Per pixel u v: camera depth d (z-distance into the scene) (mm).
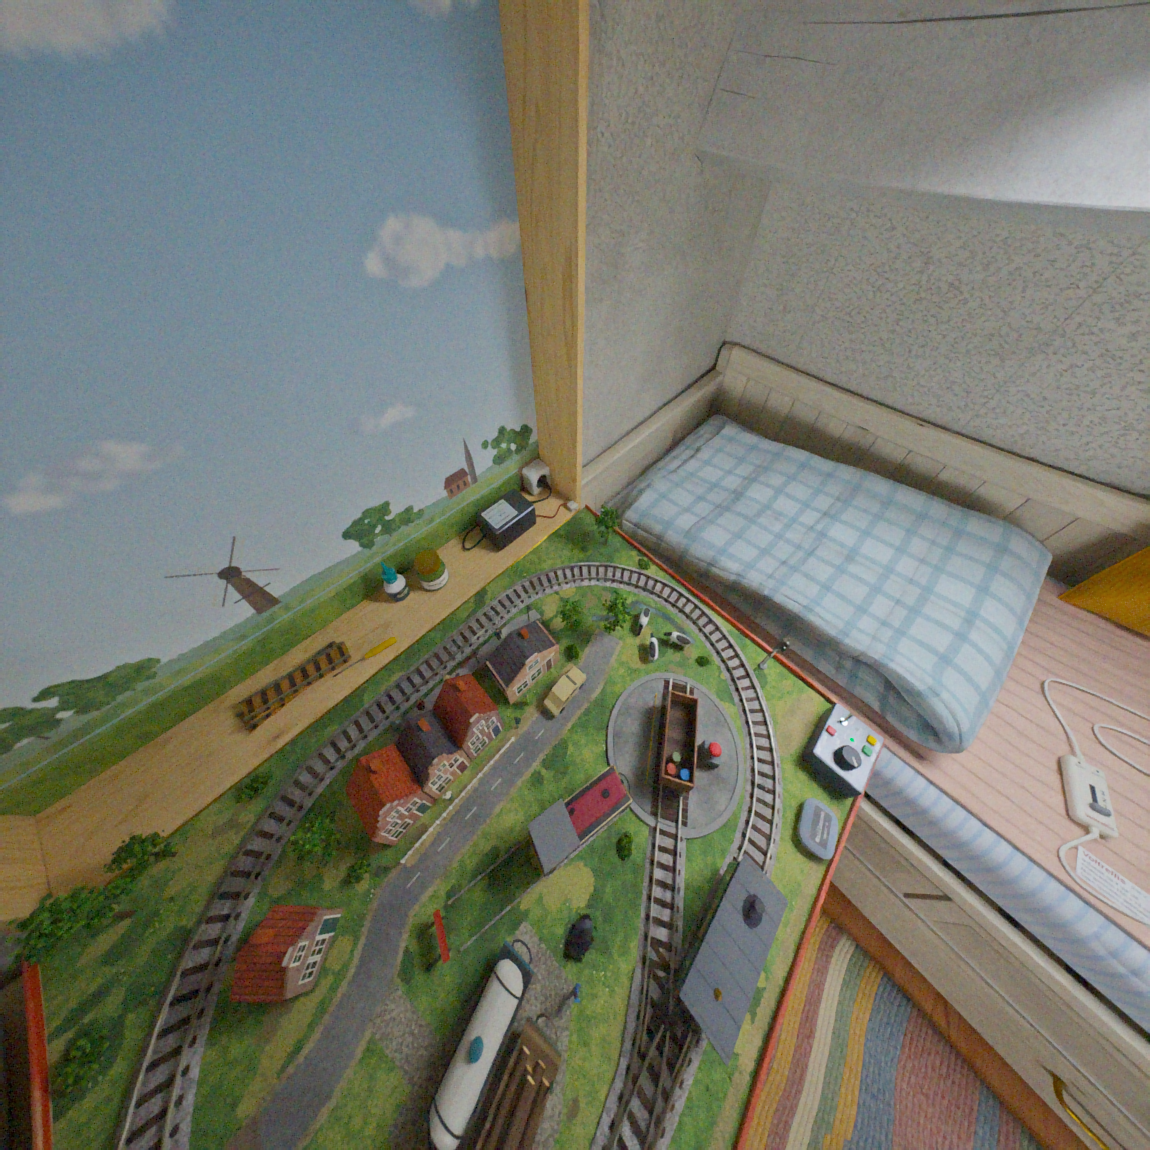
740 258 1311
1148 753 926
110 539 529
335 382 605
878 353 1244
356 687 755
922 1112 1056
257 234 480
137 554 554
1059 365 1043
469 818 645
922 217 1063
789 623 988
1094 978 812
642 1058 516
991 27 679
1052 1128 1073
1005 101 676
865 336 1244
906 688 835
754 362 1450
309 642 806
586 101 532
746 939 509
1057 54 650
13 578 498
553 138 573
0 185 382
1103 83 634
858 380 1311
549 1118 496
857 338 1260
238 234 471
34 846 628
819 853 622
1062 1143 1064
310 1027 530
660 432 1411
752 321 1439
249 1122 497
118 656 604
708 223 1092
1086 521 1118
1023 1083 1101
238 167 451
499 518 921
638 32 702
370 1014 534
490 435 881
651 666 797
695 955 522
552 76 535
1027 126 668
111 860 561
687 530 1053
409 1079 509
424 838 625
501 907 587
